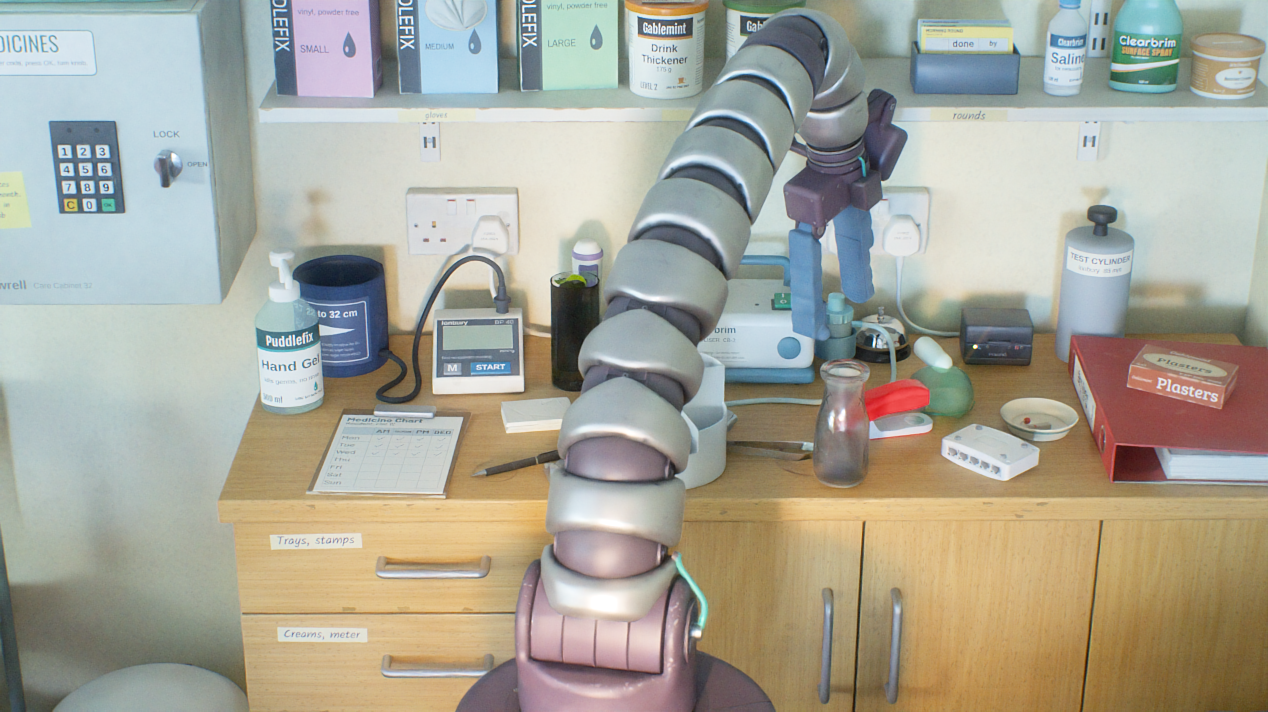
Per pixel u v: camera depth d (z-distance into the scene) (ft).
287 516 7.556
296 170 8.736
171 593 9.566
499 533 7.653
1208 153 8.747
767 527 7.654
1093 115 7.878
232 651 9.696
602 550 5.632
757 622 7.820
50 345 9.052
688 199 6.011
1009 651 7.884
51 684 9.760
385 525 7.634
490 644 7.847
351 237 8.861
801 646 7.865
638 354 5.775
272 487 7.627
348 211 8.813
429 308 8.700
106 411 9.184
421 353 8.780
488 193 8.687
